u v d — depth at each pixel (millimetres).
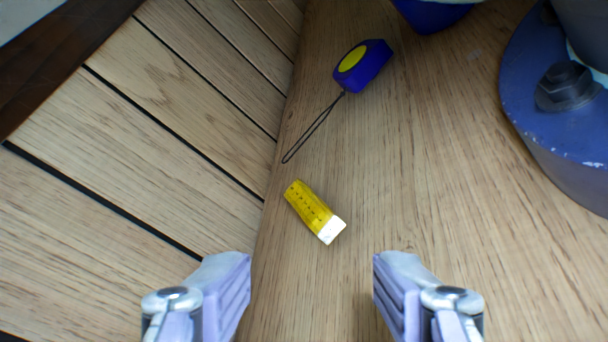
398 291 88
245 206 381
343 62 417
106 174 284
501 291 183
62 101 284
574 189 170
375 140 330
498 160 230
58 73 284
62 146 268
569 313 160
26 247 225
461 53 320
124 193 288
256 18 591
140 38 376
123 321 247
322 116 428
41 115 267
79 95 297
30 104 258
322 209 281
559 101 164
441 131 280
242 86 476
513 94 188
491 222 209
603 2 127
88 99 301
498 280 188
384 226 261
